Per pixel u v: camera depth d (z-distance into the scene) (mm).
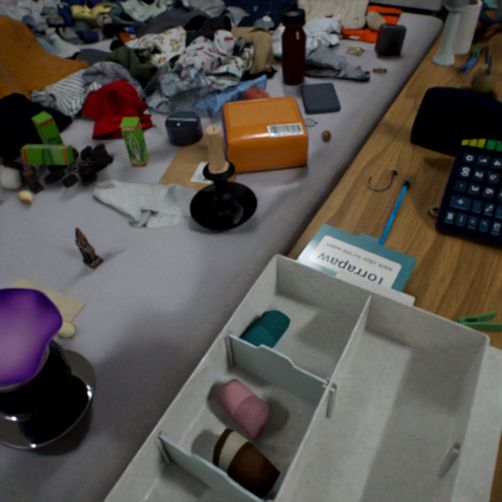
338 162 1058
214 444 444
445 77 956
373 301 491
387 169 744
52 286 827
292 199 956
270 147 976
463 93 700
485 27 1119
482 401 391
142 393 665
